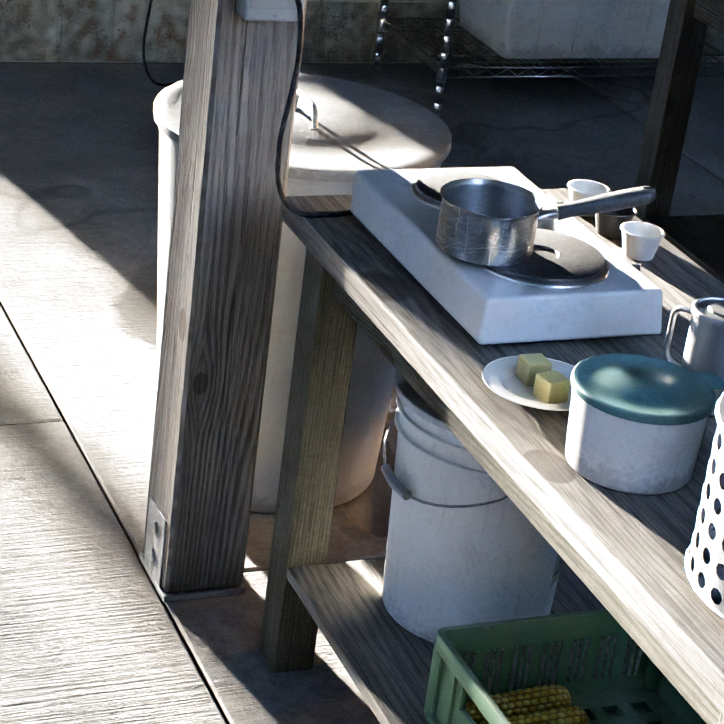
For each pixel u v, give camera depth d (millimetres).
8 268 4606
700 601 2112
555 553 3025
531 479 2335
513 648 2867
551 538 2413
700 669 2025
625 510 2270
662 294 2678
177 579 3425
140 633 3340
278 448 3675
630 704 2954
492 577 2980
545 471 2331
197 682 3234
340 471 3756
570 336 2650
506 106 6155
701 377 2362
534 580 3014
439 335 2639
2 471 3768
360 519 3769
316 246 2914
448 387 2529
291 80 2897
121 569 3510
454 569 2980
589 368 2352
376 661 2988
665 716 2933
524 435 2407
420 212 2822
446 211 2654
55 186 5098
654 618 2100
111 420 4003
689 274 2941
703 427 2307
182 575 3425
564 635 2893
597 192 3133
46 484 3744
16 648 3259
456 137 5835
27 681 3182
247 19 2971
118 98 5772
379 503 3833
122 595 3436
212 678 3249
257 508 3737
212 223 3152
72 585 3446
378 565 3235
